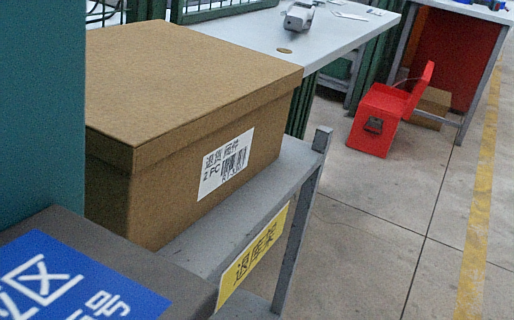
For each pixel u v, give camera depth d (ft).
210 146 1.795
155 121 1.492
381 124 9.409
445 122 10.963
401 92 10.741
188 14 3.440
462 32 12.261
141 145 1.369
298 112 7.039
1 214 0.640
